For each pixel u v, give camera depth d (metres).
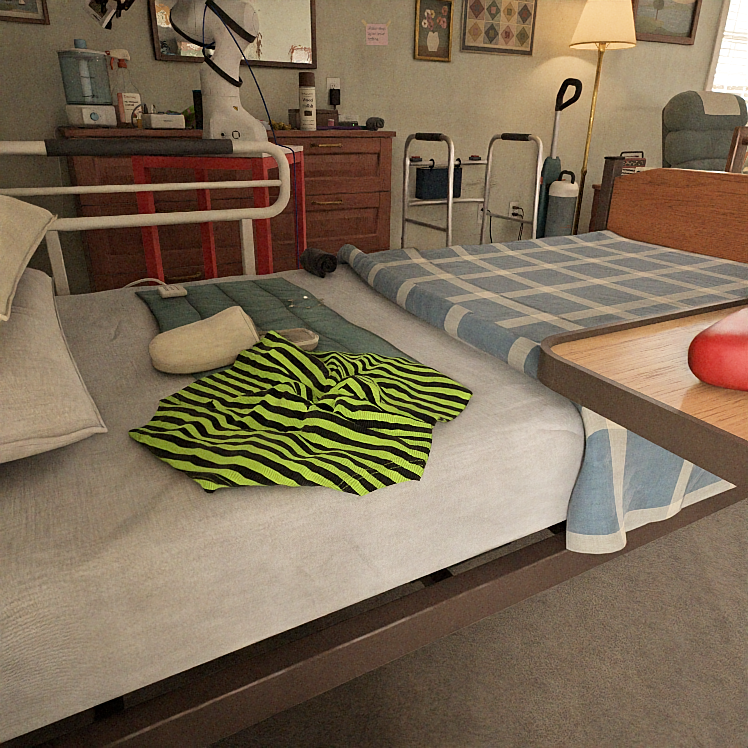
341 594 0.597
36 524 0.508
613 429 0.697
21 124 2.302
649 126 3.929
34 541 0.487
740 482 0.302
